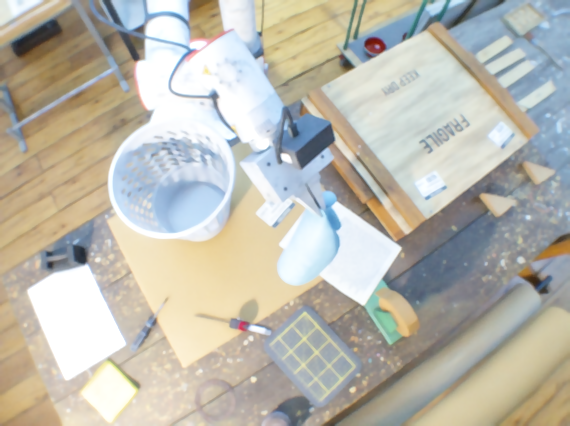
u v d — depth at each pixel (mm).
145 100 545
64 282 1003
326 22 2372
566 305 1836
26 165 2061
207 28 2353
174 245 1038
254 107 464
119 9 2115
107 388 917
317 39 2328
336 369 942
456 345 1180
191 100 567
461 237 1050
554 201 1085
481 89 1064
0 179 2035
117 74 2127
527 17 1413
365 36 2126
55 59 2292
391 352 957
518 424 1659
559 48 1375
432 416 809
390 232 1022
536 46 1365
